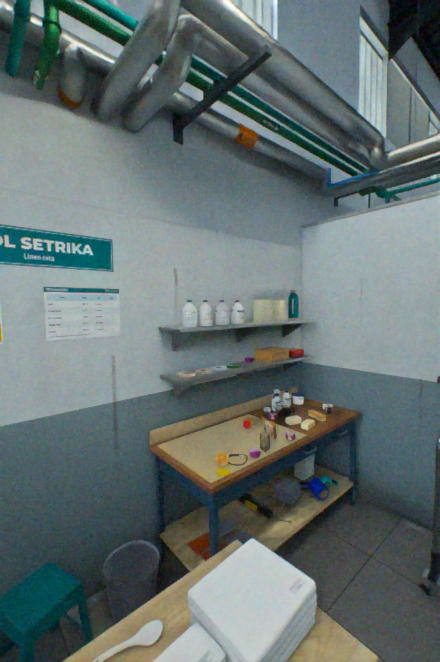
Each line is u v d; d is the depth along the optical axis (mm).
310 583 977
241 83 1767
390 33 4249
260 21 2875
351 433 2671
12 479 1583
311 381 3148
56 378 1698
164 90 1566
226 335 2519
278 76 1716
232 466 1779
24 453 1613
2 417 1544
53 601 1387
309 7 3053
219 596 934
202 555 1905
